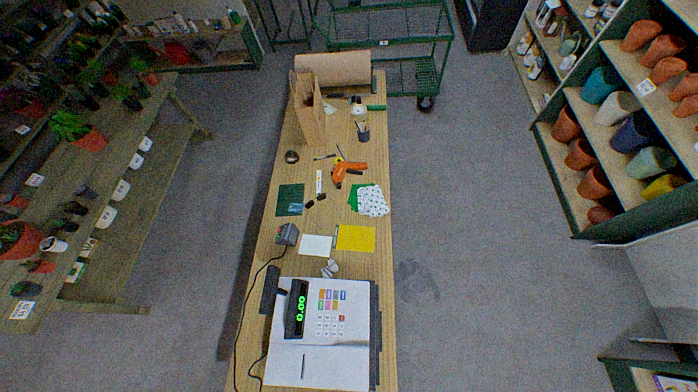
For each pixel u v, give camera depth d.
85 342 1.968
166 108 3.214
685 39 1.532
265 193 2.463
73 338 1.991
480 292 1.872
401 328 1.809
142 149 2.457
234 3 2.972
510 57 2.974
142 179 2.323
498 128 2.570
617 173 1.658
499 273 1.921
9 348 2.001
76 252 1.514
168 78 2.257
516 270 1.920
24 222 1.497
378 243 1.177
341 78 1.559
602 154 1.734
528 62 2.729
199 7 3.025
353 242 1.182
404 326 1.813
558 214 2.092
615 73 1.852
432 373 1.669
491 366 1.658
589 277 1.850
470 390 1.610
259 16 3.493
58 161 1.891
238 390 0.958
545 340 1.697
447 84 2.940
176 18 2.874
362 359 0.813
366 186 1.278
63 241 1.524
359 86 1.701
